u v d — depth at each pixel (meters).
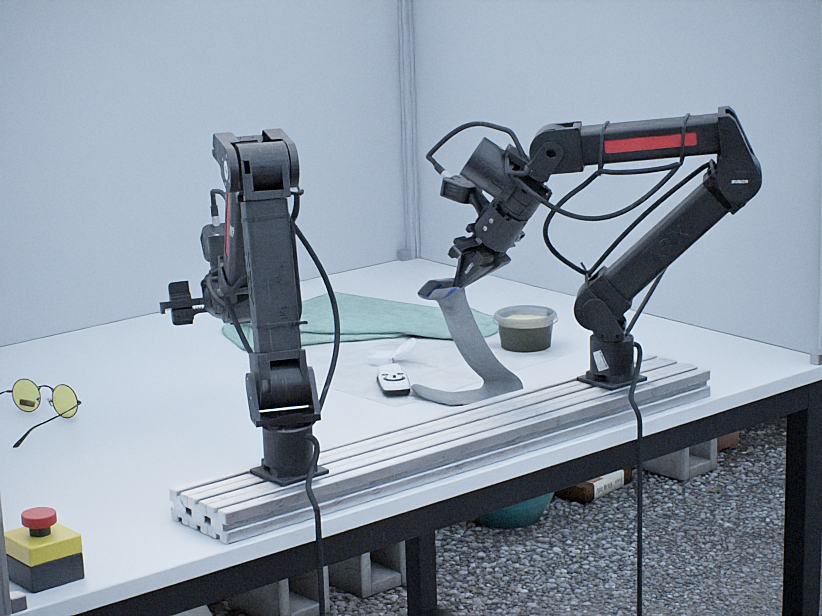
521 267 3.567
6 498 2.572
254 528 2.418
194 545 2.398
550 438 2.710
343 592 4.603
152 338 3.292
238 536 2.404
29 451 2.751
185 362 3.151
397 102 3.703
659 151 2.735
